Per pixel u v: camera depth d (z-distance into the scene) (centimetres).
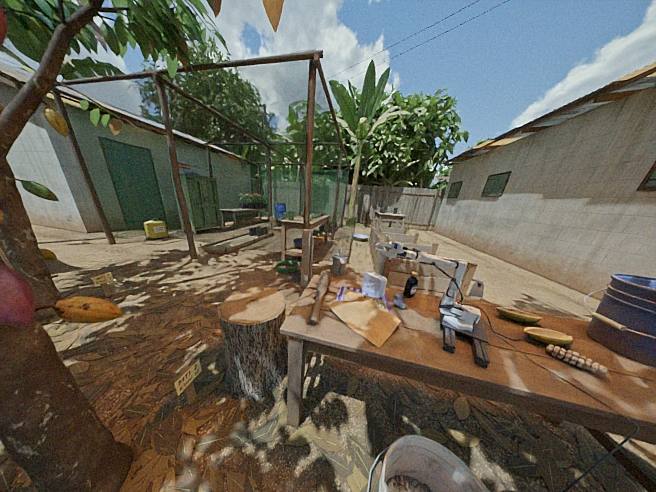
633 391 48.3
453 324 64.4
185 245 340.7
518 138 431.2
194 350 118.9
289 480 67.2
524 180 365.0
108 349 114.6
